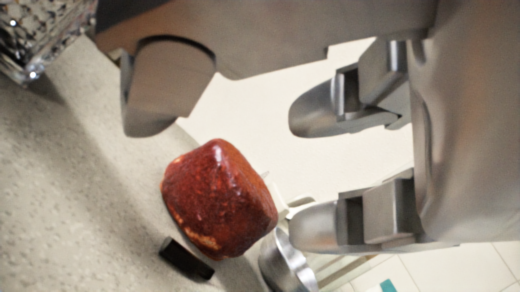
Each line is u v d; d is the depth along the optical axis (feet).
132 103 0.218
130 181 0.671
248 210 0.776
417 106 0.243
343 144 2.279
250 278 1.048
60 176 0.478
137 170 0.721
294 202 1.683
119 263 0.519
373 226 0.394
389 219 0.365
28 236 0.376
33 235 0.384
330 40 0.170
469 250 1.867
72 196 0.485
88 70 0.717
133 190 0.666
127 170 0.680
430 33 0.169
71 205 0.474
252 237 0.849
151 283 0.575
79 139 0.567
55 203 0.444
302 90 2.498
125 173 0.667
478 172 0.172
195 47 0.168
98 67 0.774
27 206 0.394
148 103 0.220
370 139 2.229
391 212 0.361
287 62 0.188
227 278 0.890
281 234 1.284
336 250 0.475
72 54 0.679
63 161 0.500
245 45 0.171
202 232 0.769
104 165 0.607
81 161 0.545
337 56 2.483
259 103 2.595
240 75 0.198
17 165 0.405
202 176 0.735
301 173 2.322
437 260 1.907
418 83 0.193
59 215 0.441
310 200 1.731
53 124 0.515
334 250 0.477
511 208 0.196
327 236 0.464
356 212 0.472
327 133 0.500
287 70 2.596
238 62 0.185
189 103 0.226
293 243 0.513
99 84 0.738
